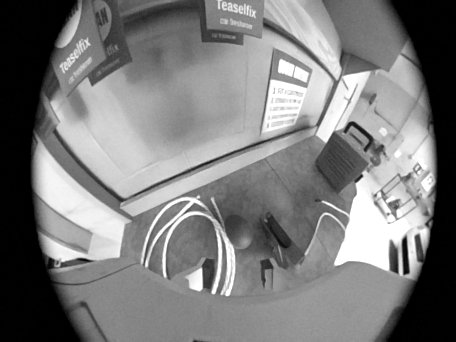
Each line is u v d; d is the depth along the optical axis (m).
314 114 0.436
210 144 0.249
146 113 0.127
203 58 0.126
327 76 0.281
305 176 0.312
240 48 0.137
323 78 0.279
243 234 0.160
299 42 0.137
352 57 0.174
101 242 0.191
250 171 0.329
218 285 0.142
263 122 0.282
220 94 0.182
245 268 0.163
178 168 0.239
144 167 0.181
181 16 0.072
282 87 0.227
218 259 0.170
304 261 0.156
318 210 0.227
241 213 0.240
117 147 0.117
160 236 0.188
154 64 0.093
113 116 0.089
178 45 0.096
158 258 0.156
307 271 0.141
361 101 1.367
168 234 0.187
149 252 0.154
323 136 0.899
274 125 0.316
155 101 0.126
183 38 0.093
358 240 0.636
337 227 0.184
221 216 0.234
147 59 0.083
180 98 0.148
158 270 0.141
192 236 0.200
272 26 0.111
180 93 0.143
